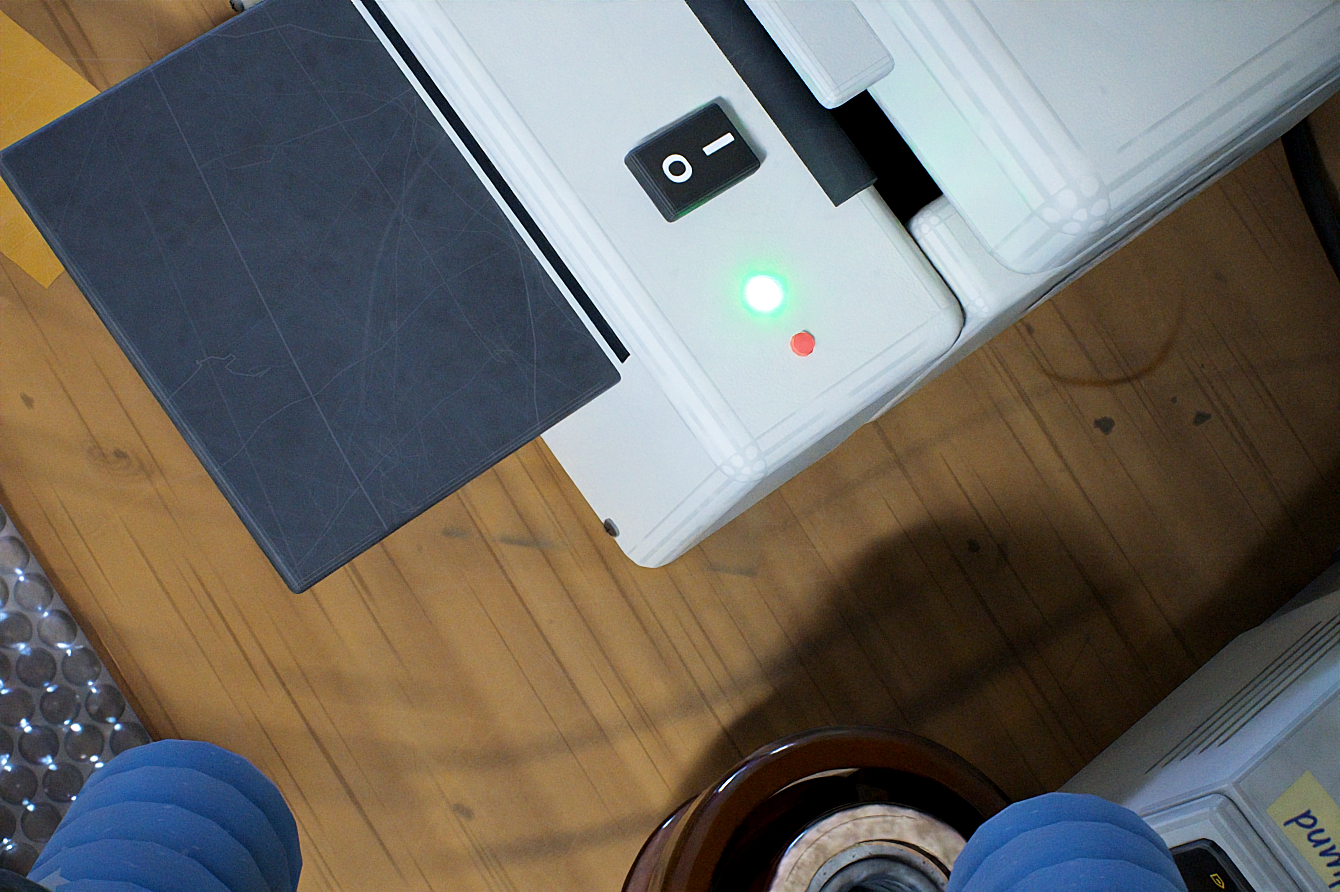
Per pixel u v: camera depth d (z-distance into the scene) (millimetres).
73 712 647
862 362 606
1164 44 588
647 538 660
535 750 673
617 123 606
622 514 664
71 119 598
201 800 172
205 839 167
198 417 588
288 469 590
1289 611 715
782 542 703
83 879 158
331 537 589
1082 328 740
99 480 663
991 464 723
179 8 699
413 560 678
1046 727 708
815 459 684
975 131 584
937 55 582
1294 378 753
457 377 605
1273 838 545
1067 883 167
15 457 659
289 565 585
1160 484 734
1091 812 178
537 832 668
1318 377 755
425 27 603
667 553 664
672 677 687
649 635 688
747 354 599
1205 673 701
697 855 580
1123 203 582
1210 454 740
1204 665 716
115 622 655
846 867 579
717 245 604
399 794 662
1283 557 738
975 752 702
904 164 717
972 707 705
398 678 669
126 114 601
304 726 660
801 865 573
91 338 672
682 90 612
